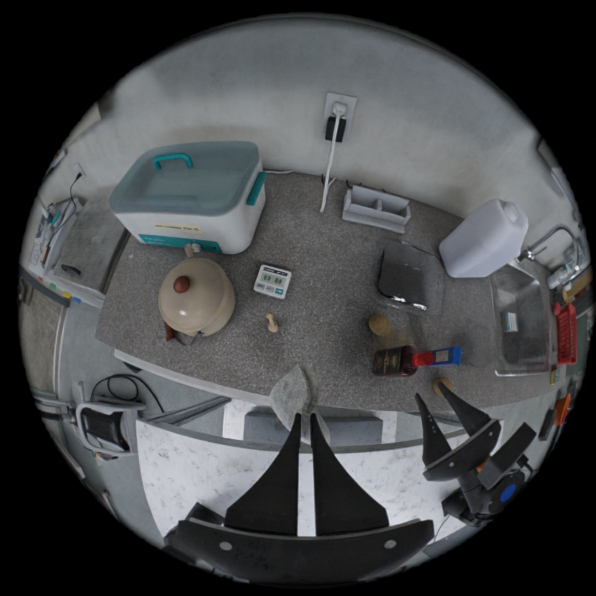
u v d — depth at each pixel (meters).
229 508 0.075
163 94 0.308
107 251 0.524
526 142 0.215
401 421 1.215
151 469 0.316
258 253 0.508
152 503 0.274
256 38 0.189
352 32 0.158
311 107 0.393
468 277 0.536
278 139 0.498
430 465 0.196
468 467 0.163
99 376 1.123
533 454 0.984
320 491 0.093
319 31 0.169
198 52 0.195
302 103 0.384
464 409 0.234
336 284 0.496
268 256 0.507
